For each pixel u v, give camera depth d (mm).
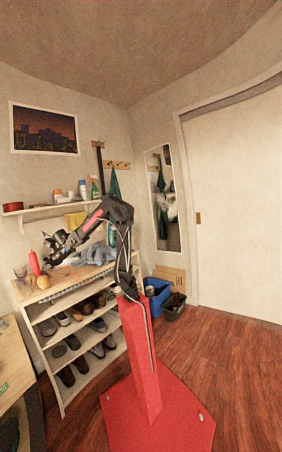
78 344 910
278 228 1041
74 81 1164
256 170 1083
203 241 1508
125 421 705
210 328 1278
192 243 1561
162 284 1812
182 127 1423
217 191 1335
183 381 858
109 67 1075
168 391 806
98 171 1513
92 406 784
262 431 661
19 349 613
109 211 565
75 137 1324
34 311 787
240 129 1091
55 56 892
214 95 1126
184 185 1508
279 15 840
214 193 1356
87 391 862
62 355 849
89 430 705
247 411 702
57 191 1153
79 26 760
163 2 727
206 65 1104
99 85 1285
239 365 883
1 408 429
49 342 751
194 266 1586
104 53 934
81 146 1373
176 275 1753
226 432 656
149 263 2024
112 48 904
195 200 1493
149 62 1067
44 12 708
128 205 587
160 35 855
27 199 1050
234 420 681
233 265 1338
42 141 1112
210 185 1367
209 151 1308
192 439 639
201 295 1611
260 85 916
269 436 654
